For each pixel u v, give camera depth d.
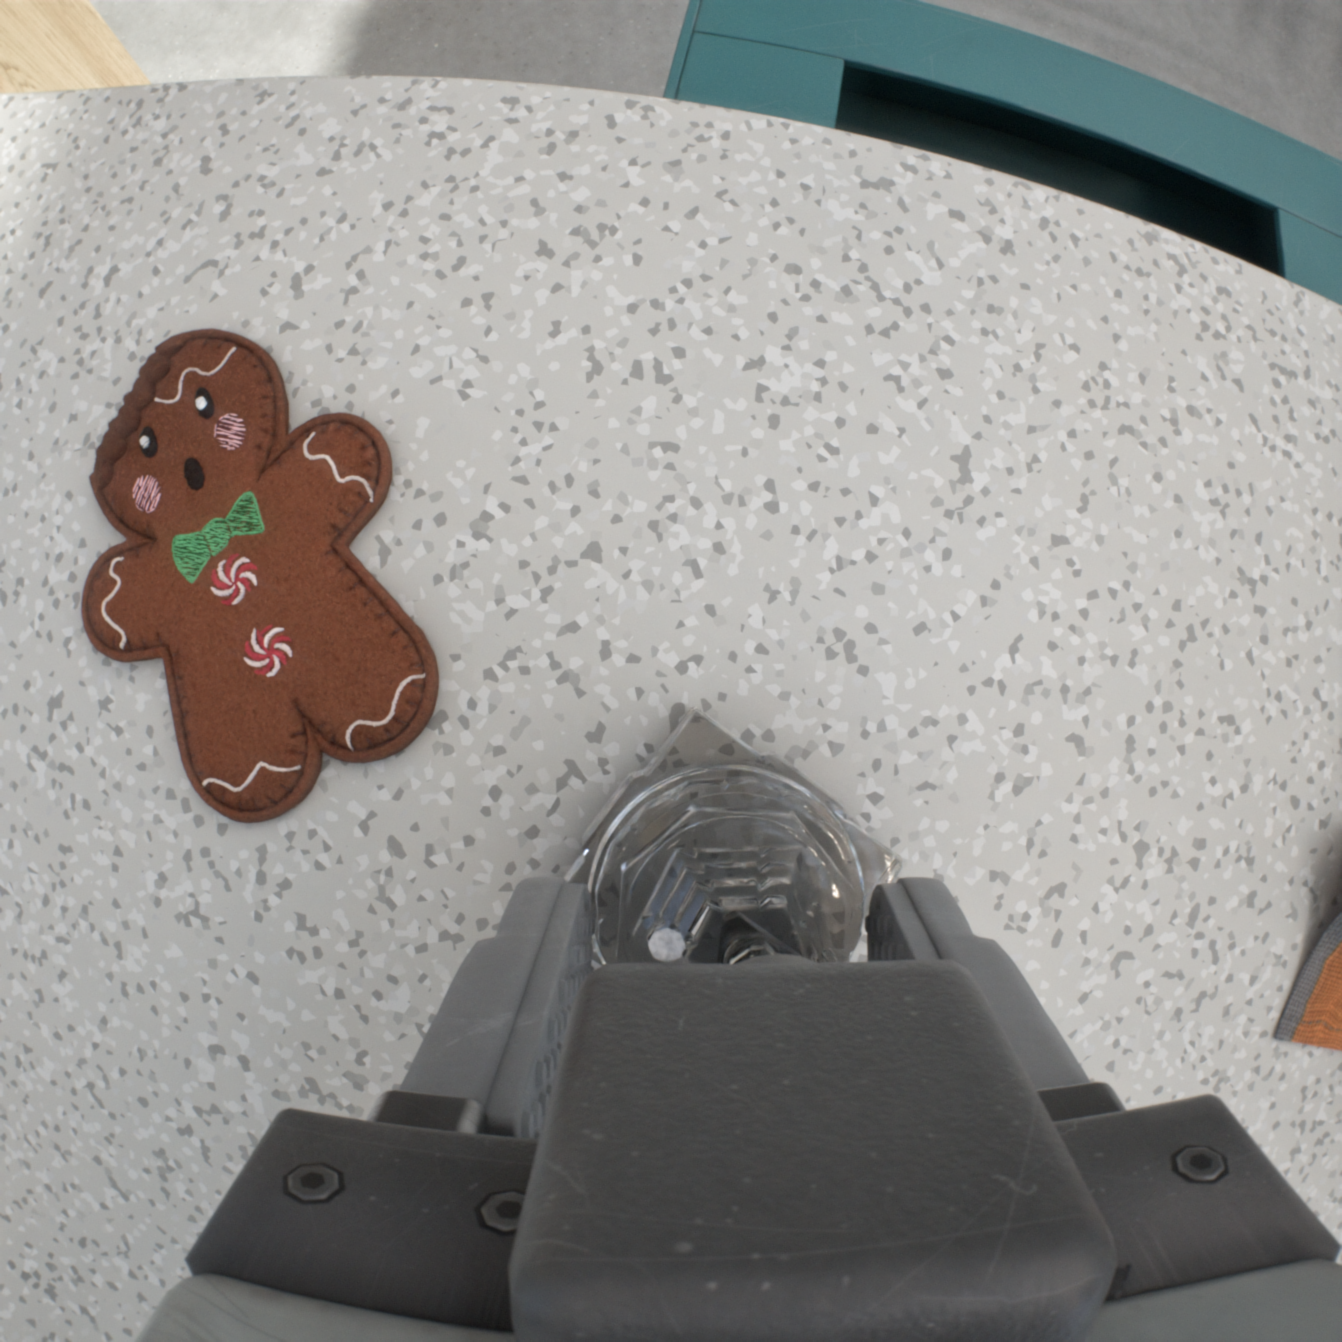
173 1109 0.151
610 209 0.166
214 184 0.165
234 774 0.152
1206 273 0.169
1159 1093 0.157
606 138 0.168
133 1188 0.149
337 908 0.156
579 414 0.163
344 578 0.155
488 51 1.139
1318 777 0.162
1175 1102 0.057
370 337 0.163
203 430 0.156
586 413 0.163
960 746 0.161
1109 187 0.312
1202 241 0.317
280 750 0.152
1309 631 0.164
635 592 0.161
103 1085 0.151
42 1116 0.150
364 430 0.159
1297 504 0.166
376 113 0.167
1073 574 0.163
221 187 0.165
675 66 0.243
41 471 0.160
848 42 0.246
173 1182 0.150
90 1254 0.147
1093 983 0.158
